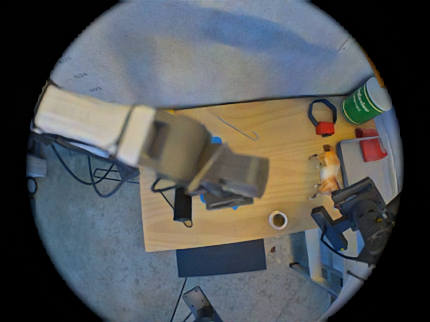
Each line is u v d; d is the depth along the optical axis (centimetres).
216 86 54.2
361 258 21.7
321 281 90.5
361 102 51.4
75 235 130.7
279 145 60.1
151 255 128.6
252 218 56.0
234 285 124.6
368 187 32.2
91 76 40.1
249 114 62.1
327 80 55.5
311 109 59.9
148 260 127.9
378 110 47.6
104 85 44.8
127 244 129.9
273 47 39.7
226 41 36.8
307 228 55.3
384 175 56.4
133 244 130.0
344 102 60.4
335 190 43.6
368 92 47.0
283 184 57.8
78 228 131.7
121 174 57.6
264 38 36.7
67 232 131.0
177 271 126.6
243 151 59.8
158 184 58.1
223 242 54.8
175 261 127.9
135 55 36.9
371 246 21.1
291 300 121.7
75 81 40.1
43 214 133.3
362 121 57.0
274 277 125.2
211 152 21.7
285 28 33.9
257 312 120.6
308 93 64.0
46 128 16.8
